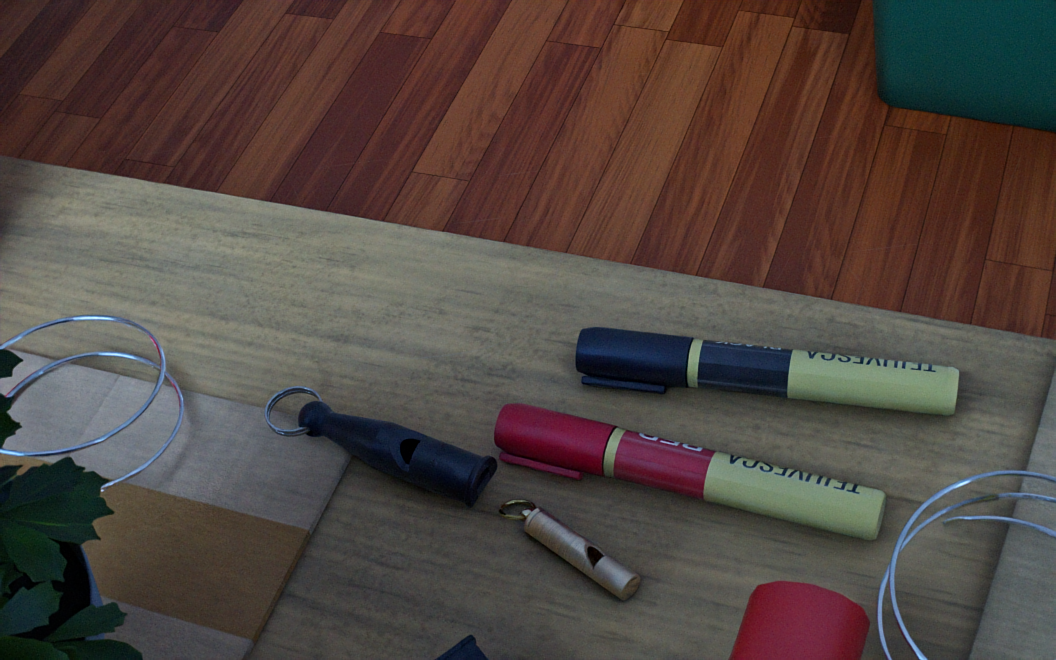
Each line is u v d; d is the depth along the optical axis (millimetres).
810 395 579
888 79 1771
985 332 601
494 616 541
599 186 1767
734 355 584
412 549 563
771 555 545
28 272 683
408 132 1865
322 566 562
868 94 1823
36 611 370
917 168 1732
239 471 591
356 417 586
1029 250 1632
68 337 653
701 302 628
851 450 571
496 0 2021
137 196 708
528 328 628
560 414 575
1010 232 1652
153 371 635
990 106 1748
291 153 1863
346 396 615
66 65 2036
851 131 1784
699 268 1667
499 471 583
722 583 540
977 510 547
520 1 2014
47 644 363
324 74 1957
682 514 561
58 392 628
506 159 1814
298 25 2033
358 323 640
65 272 680
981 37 1679
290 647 541
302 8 2057
